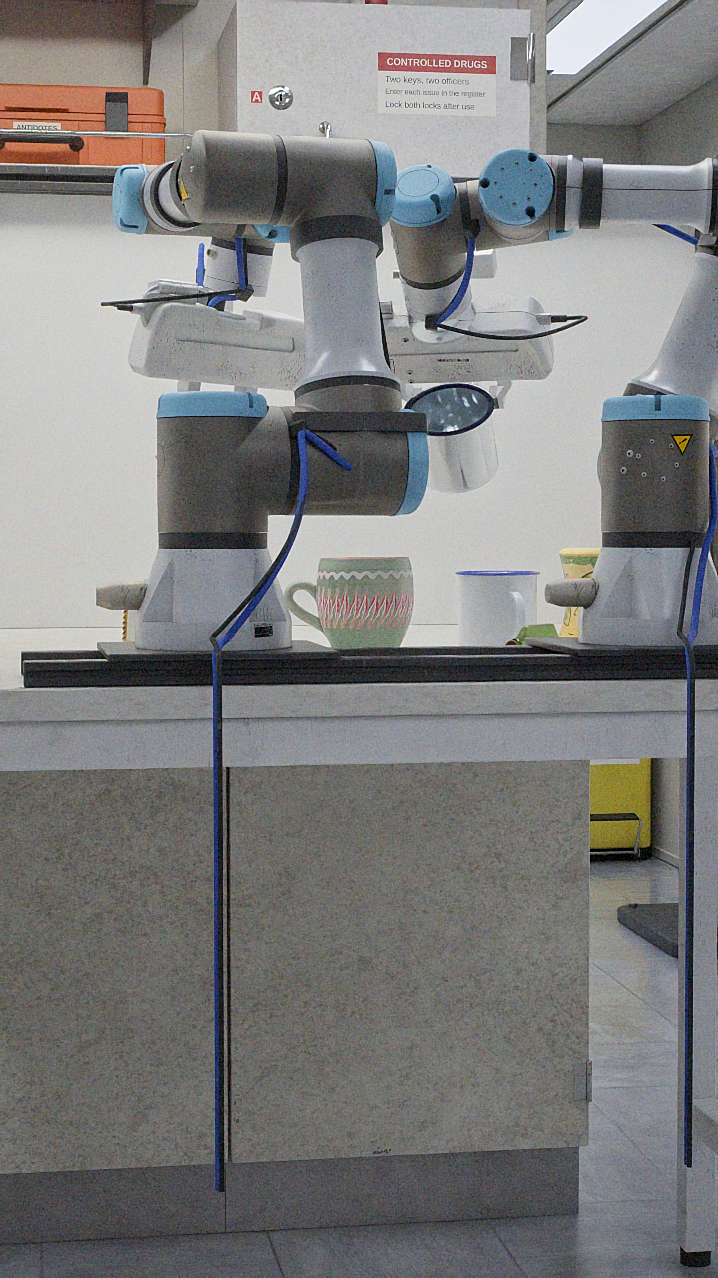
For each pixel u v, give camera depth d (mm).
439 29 3090
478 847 2908
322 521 2724
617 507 1817
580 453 2776
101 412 2672
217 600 1728
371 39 3075
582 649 1747
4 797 2805
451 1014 2913
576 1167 3018
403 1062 2906
